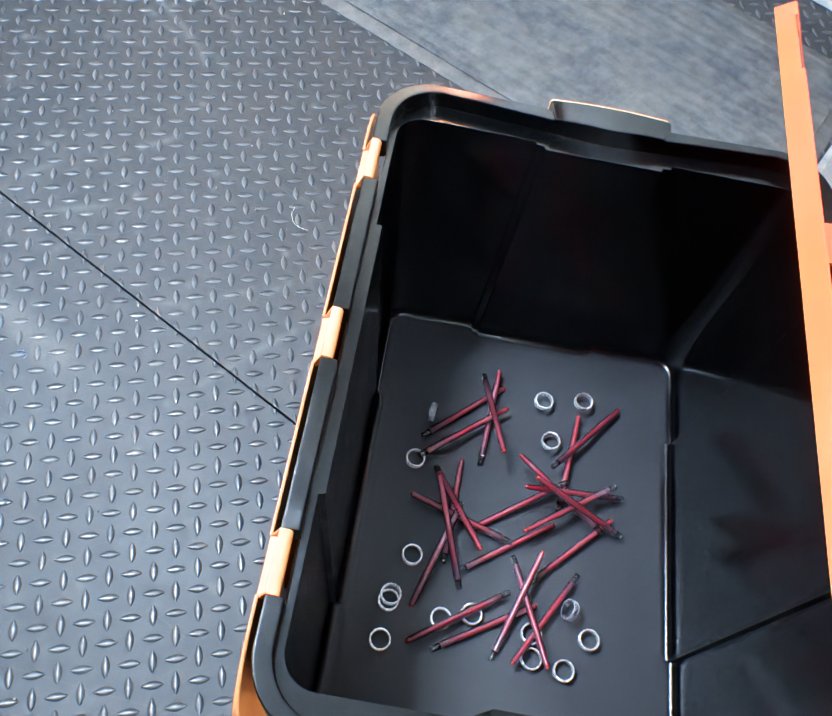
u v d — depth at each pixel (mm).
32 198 1033
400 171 805
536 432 947
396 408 942
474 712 797
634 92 1236
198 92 1147
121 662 794
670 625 854
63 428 897
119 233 1024
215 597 832
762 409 757
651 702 819
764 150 768
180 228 1037
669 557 889
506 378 976
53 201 1035
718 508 803
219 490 885
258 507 881
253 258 1029
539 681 817
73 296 975
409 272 943
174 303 986
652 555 892
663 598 870
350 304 641
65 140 1082
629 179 776
